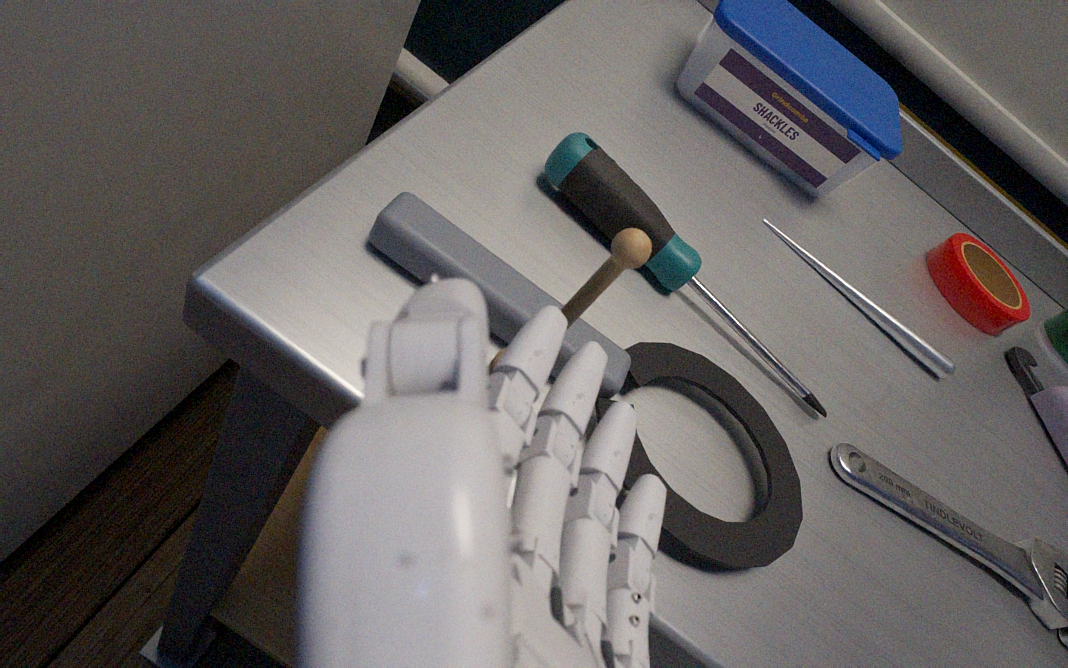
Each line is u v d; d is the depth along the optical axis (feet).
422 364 0.265
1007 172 3.248
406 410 0.221
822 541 1.069
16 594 2.786
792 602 0.970
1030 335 1.950
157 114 1.517
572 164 1.149
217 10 1.458
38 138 1.251
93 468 2.670
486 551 0.192
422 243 0.904
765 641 0.910
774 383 1.230
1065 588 1.249
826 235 1.657
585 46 1.577
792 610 0.962
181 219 1.941
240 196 2.185
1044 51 2.903
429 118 1.159
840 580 1.041
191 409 3.515
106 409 2.388
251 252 0.848
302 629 0.184
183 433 3.434
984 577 1.223
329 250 0.908
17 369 1.711
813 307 1.442
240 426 1.139
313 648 0.180
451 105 1.208
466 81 1.270
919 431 1.382
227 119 1.795
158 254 1.960
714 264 1.346
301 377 0.822
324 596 0.183
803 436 1.188
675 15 1.947
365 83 2.478
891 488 1.183
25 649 2.709
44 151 1.287
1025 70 2.971
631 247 0.639
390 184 1.029
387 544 0.187
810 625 0.964
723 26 1.495
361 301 0.889
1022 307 1.813
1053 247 2.109
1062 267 2.134
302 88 2.059
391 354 0.266
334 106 2.368
